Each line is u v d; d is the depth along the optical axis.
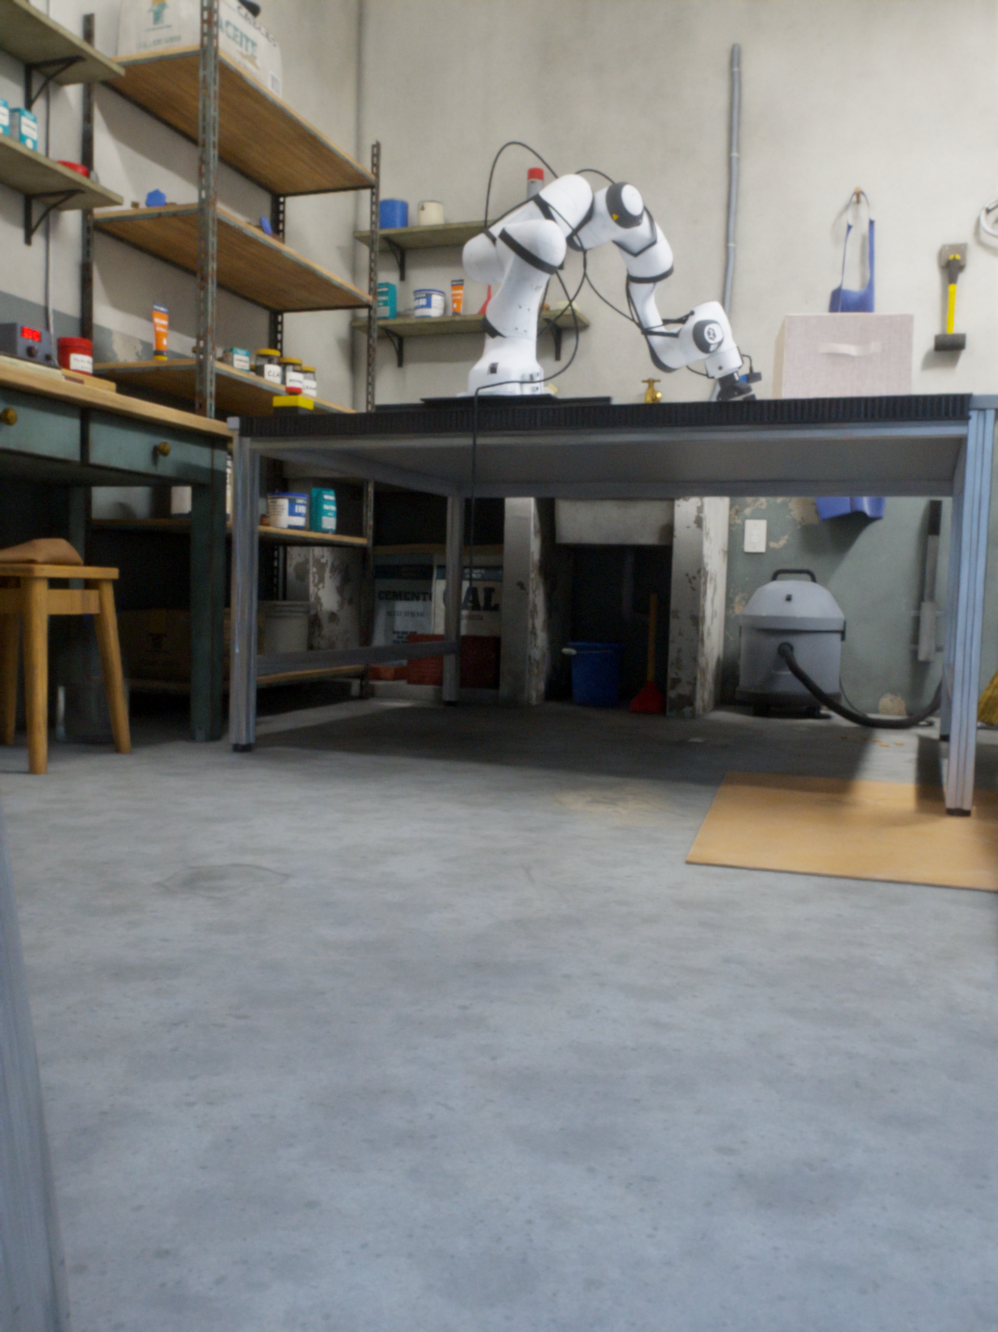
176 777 2.253
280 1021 1.013
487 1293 0.630
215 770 2.351
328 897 1.420
